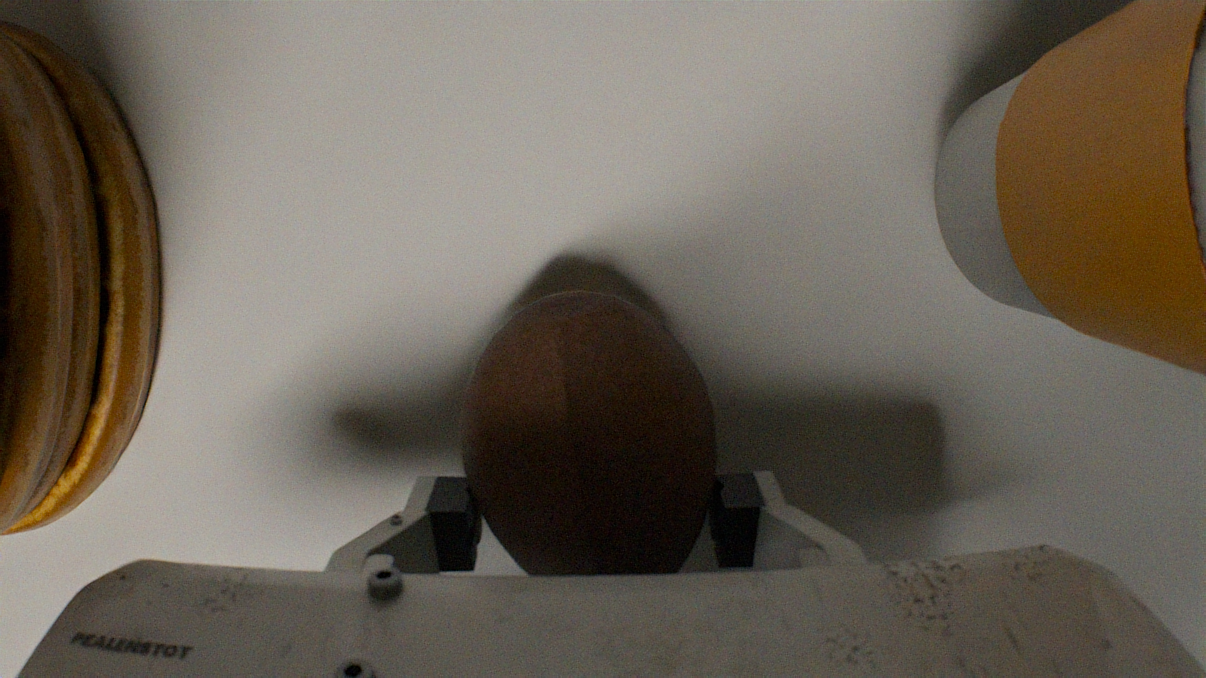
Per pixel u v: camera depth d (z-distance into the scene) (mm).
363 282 186
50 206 139
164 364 190
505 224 183
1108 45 98
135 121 180
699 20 174
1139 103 86
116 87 178
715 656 99
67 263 146
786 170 179
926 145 177
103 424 175
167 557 200
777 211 181
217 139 180
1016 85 142
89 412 174
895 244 181
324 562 198
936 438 189
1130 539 193
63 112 157
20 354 135
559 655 100
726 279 184
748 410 189
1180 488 190
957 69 174
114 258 168
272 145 181
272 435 193
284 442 193
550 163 180
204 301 187
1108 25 103
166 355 190
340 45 176
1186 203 78
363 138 180
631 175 180
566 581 116
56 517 186
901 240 181
